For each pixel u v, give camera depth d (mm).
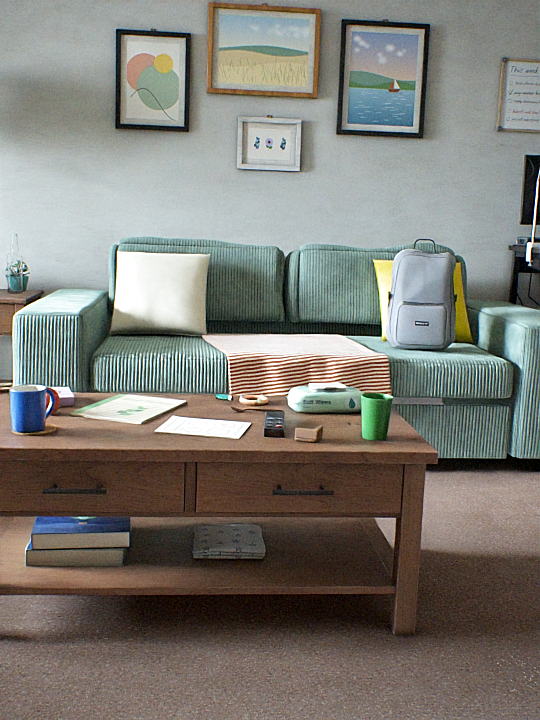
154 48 3873
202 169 3996
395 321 3278
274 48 3920
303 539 2222
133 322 3466
